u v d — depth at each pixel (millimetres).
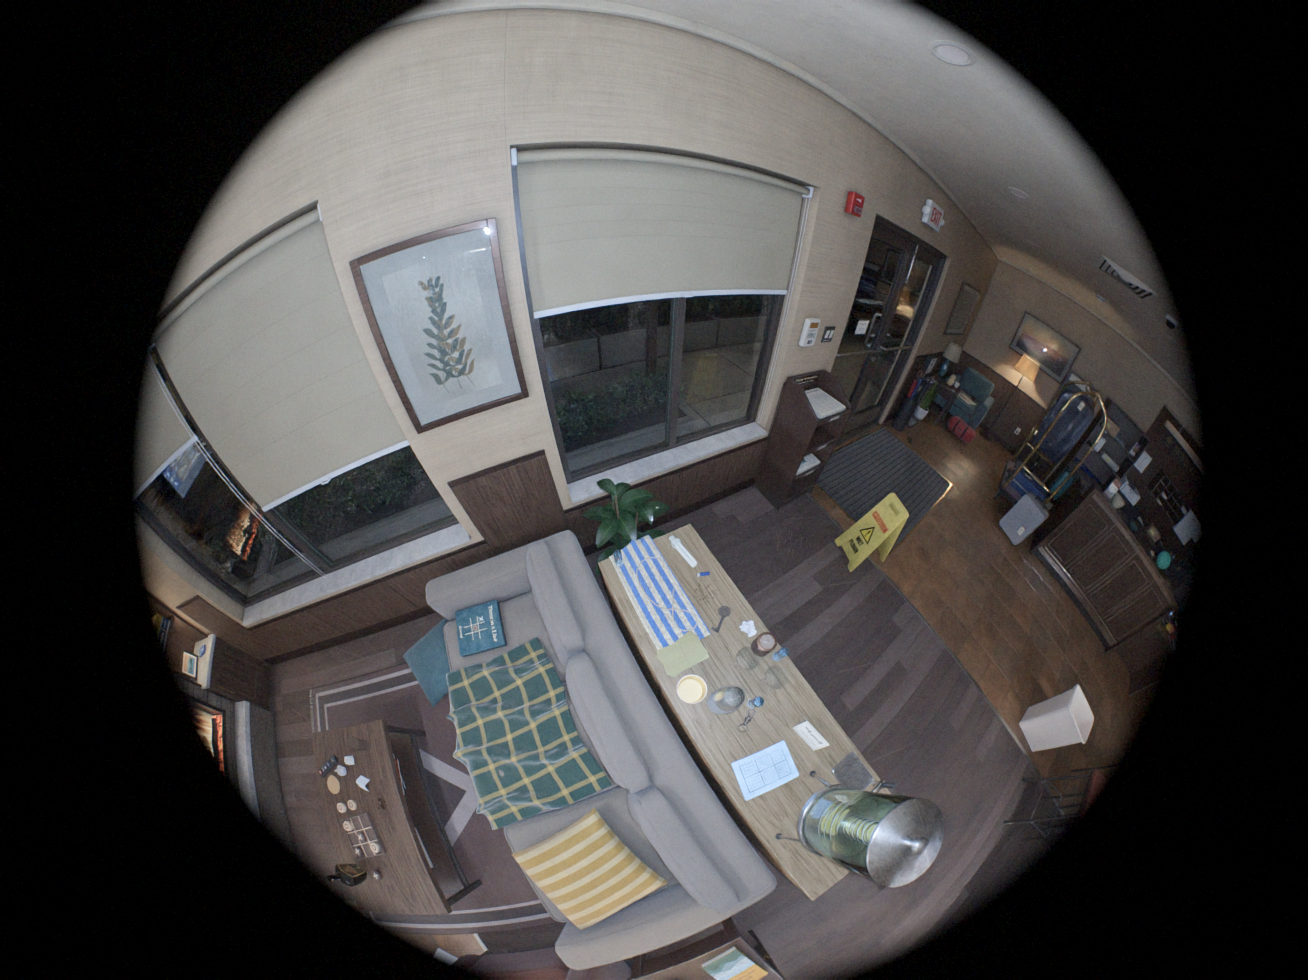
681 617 1020
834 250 1357
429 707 1243
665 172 859
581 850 593
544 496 1557
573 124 564
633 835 721
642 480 1881
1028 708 1043
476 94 366
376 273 575
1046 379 2514
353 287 559
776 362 1846
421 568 1397
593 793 830
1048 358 2376
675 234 1064
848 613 1840
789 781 630
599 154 697
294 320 512
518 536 1645
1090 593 1341
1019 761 795
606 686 898
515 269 827
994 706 1169
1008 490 2394
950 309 2578
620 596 1068
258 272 325
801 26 282
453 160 488
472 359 940
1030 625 1534
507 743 927
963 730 1126
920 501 2582
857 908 467
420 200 519
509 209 682
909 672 1497
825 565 2109
